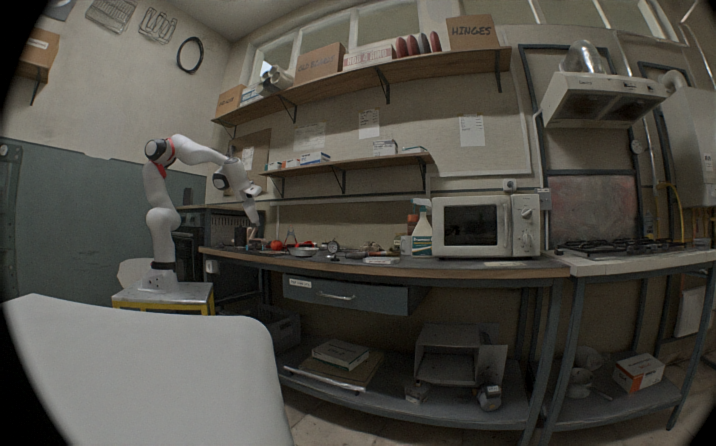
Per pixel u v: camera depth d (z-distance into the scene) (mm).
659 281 938
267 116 2106
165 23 1607
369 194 1689
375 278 960
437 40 1335
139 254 1633
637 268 582
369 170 1701
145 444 67
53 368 69
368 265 942
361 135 1739
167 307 790
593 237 1145
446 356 1309
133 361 145
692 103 644
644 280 949
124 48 1277
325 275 1038
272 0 1979
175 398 123
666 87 914
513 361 1199
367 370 1178
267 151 2041
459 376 1075
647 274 572
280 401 187
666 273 534
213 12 1934
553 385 897
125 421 75
